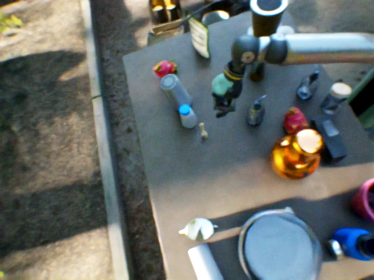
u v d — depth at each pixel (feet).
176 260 2.432
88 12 8.468
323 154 2.537
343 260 2.155
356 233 1.935
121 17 8.554
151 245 5.473
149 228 5.624
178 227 2.548
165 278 5.163
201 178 2.696
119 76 7.521
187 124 2.859
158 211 2.651
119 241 5.302
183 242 2.483
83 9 8.593
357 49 1.668
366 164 2.416
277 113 2.807
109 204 5.666
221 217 2.503
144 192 5.971
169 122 3.039
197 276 2.341
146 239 5.544
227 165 2.694
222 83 2.116
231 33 3.381
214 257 2.375
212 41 3.392
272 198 2.475
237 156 2.710
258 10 2.012
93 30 8.139
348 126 2.593
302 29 6.860
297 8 7.194
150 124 3.081
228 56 3.242
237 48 1.831
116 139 6.692
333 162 2.444
